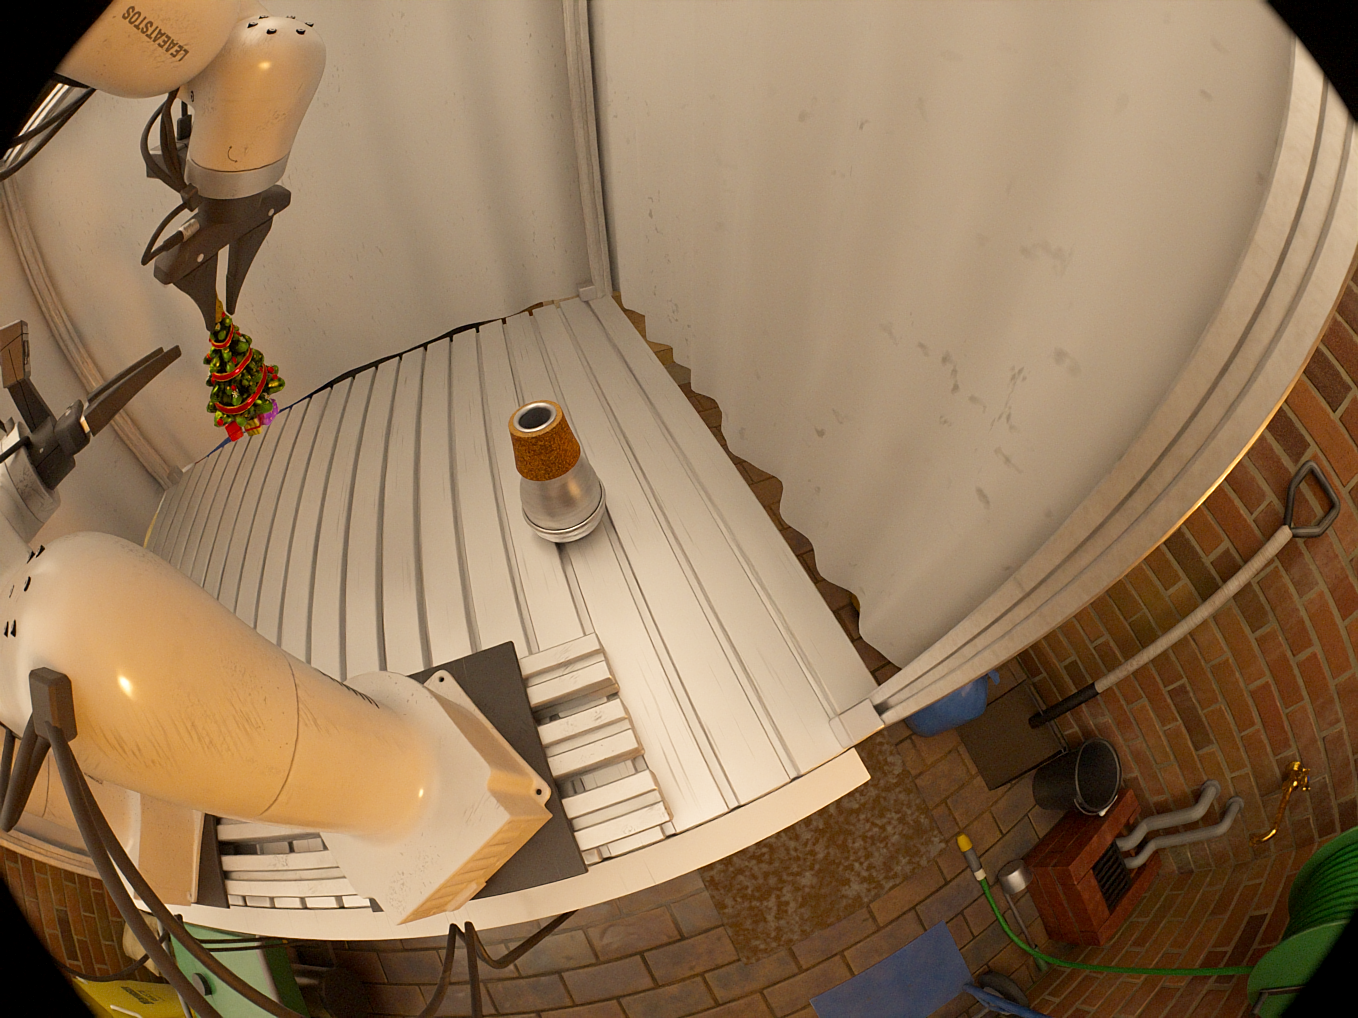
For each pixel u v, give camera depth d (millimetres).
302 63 79
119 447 349
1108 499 101
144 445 411
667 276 534
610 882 244
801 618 370
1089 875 533
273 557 403
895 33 106
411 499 455
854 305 237
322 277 499
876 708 306
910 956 652
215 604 90
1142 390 102
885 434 254
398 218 499
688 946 733
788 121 207
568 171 569
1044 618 138
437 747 193
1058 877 593
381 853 152
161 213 217
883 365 245
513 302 701
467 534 425
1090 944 423
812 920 755
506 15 312
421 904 140
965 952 627
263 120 90
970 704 874
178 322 356
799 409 378
